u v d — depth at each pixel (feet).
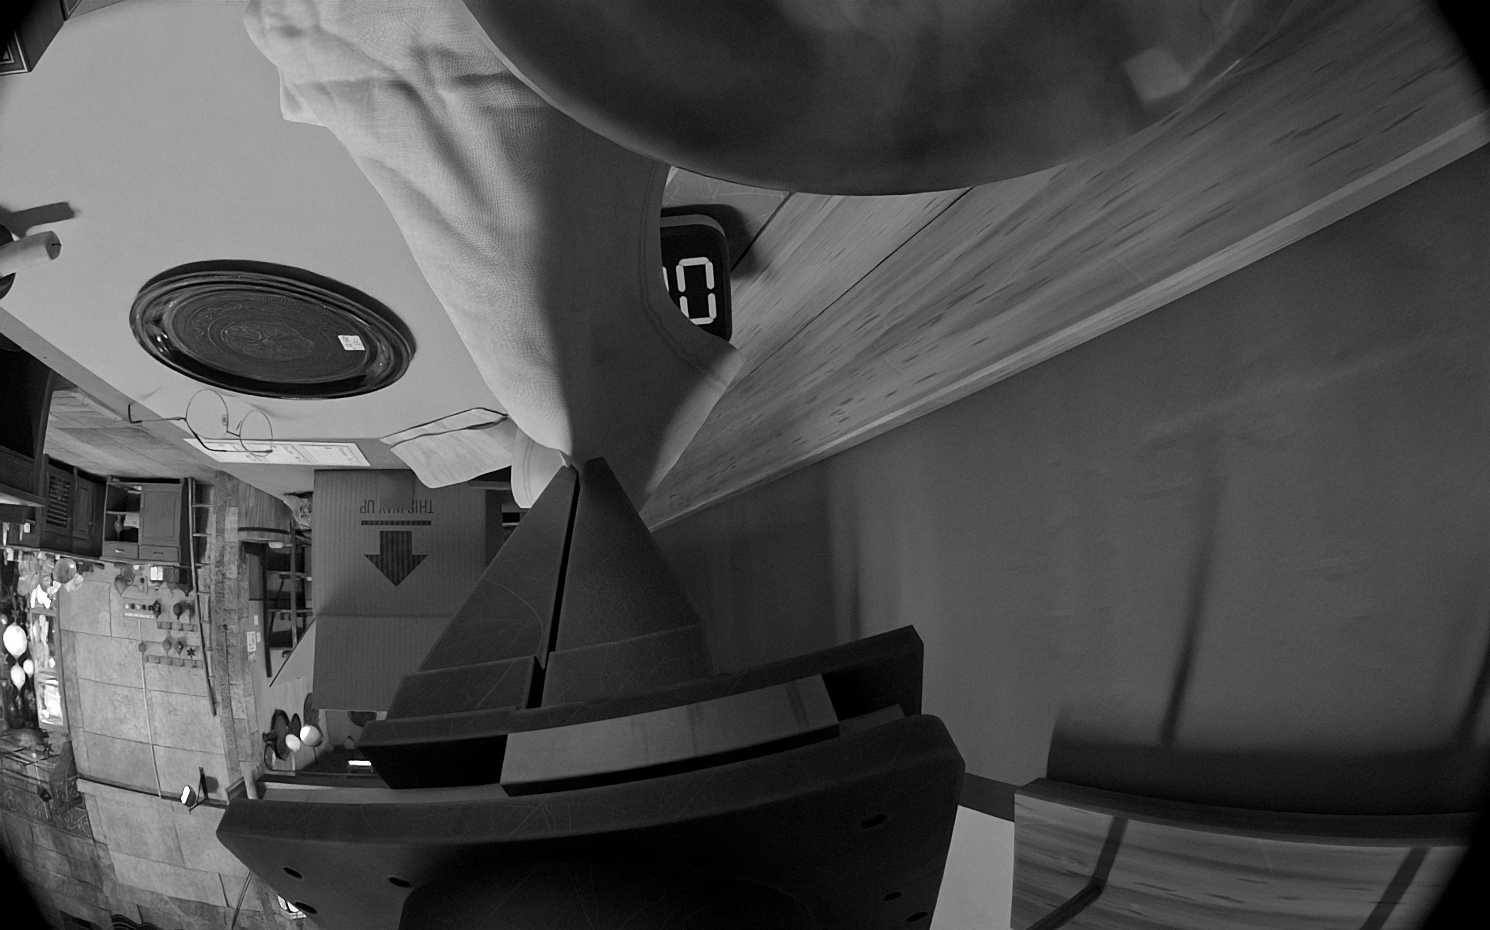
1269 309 0.472
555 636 0.312
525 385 0.444
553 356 0.443
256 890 9.961
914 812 0.191
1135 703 0.625
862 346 1.131
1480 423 0.232
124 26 0.269
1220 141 0.443
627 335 0.588
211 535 13.169
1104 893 0.532
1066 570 0.762
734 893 0.185
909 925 0.250
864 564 1.245
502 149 0.369
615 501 0.424
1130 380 0.667
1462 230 0.225
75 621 10.735
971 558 0.950
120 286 0.685
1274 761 0.420
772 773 0.183
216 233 0.667
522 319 0.421
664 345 0.593
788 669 0.228
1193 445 0.579
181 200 0.566
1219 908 0.376
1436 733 0.235
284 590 15.961
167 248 0.650
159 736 11.503
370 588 2.227
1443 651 0.252
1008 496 0.877
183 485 12.873
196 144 0.485
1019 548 0.851
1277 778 0.410
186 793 10.537
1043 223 0.708
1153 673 0.607
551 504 0.436
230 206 0.623
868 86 0.445
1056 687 0.757
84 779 9.380
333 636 2.092
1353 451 0.380
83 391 4.380
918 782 0.182
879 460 1.205
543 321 0.430
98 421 7.613
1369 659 0.336
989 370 0.827
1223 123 0.433
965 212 0.851
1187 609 0.573
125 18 0.261
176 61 0.355
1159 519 0.623
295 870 0.170
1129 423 0.670
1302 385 0.439
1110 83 0.346
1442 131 0.193
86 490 10.744
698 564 2.243
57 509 9.135
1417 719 0.263
